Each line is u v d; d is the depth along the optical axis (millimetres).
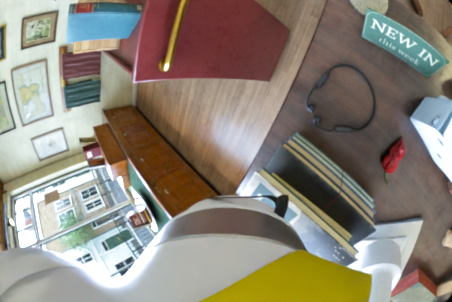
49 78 1226
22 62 776
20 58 722
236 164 1490
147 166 1688
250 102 1213
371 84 191
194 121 1699
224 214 56
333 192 212
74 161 2049
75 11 201
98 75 1797
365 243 235
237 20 478
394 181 193
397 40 105
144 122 2270
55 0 615
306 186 242
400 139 169
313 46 240
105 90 2024
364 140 228
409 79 131
